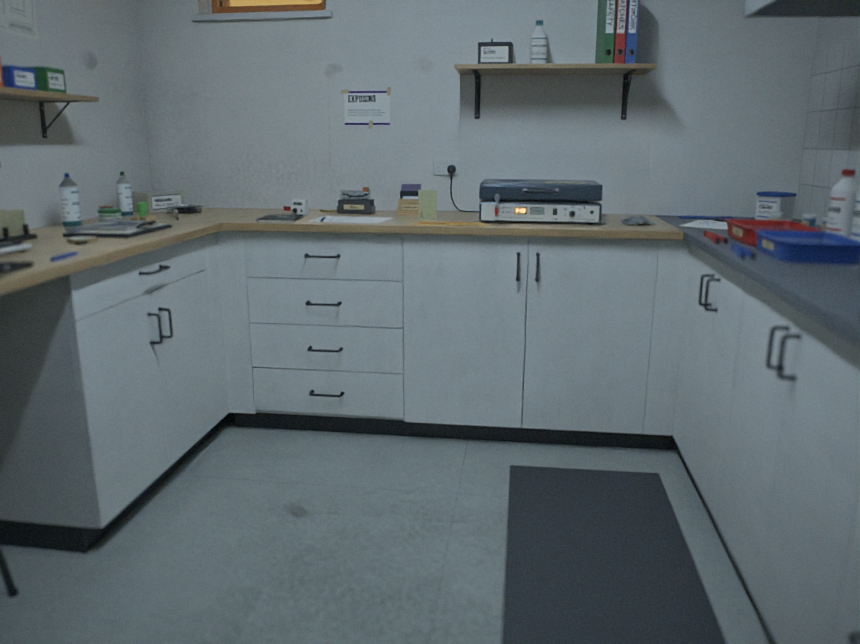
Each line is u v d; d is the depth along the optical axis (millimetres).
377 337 2815
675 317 2649
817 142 2838
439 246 2695
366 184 3262
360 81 3152
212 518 2305
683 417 2586
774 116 2970
